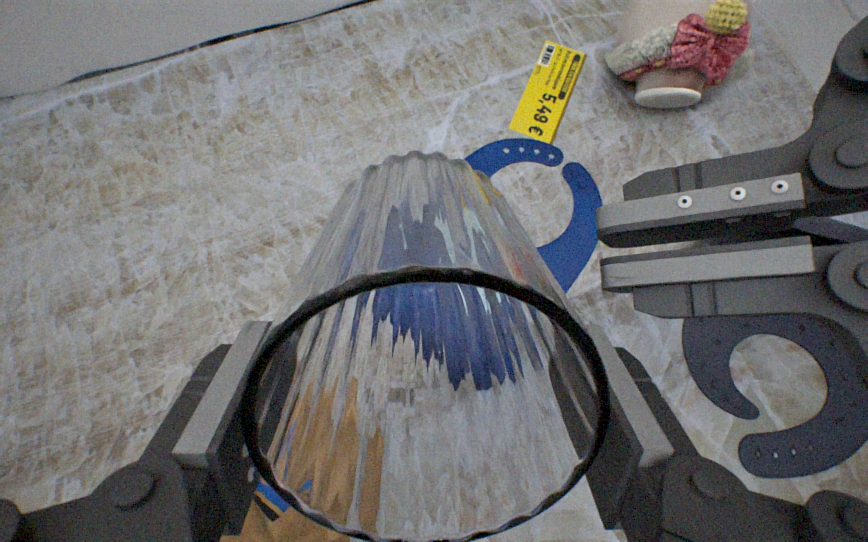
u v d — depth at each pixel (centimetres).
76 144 53.3
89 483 42.5
